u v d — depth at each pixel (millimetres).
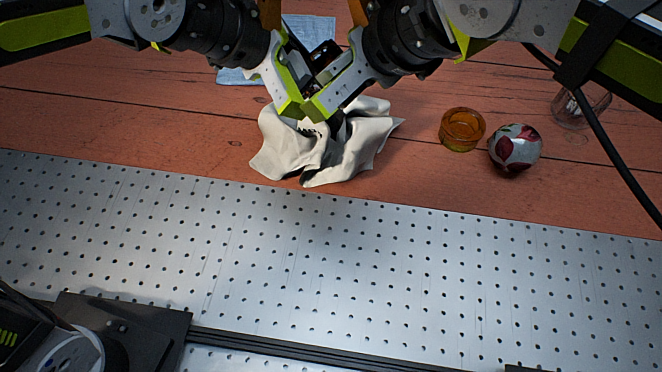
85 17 252
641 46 167
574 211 641
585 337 552
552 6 194
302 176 649
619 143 706
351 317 573
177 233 619
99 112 728
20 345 323
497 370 530
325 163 645
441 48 283
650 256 609
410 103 745
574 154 694
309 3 879
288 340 546
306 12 864
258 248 613
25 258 598
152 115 726
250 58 409
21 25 221
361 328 554
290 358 528
